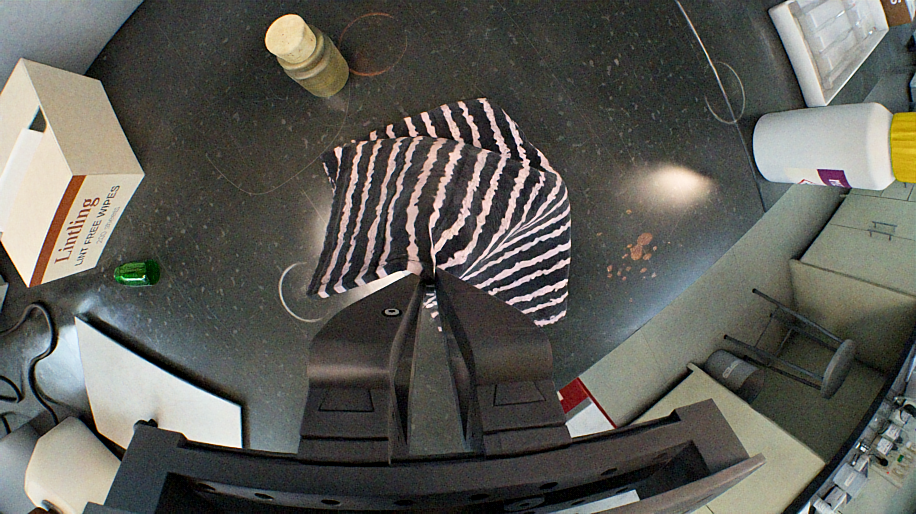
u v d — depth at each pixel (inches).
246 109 6.69
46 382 5.07
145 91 5.21
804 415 52.97
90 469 5.13
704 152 10.64
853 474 25.04
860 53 11.77
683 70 9.64
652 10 8.80
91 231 4.80
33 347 4.63
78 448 5.06
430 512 2.57
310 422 2.13
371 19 7.01
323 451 2.00
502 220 6.73
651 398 59.39
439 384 10.26
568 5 8.20
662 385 59.26
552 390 2.91
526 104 8.77
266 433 9.07
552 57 8.56
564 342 11.02
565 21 8.33
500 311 3.64
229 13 5.57
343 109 7.55
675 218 10.96
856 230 51.48
